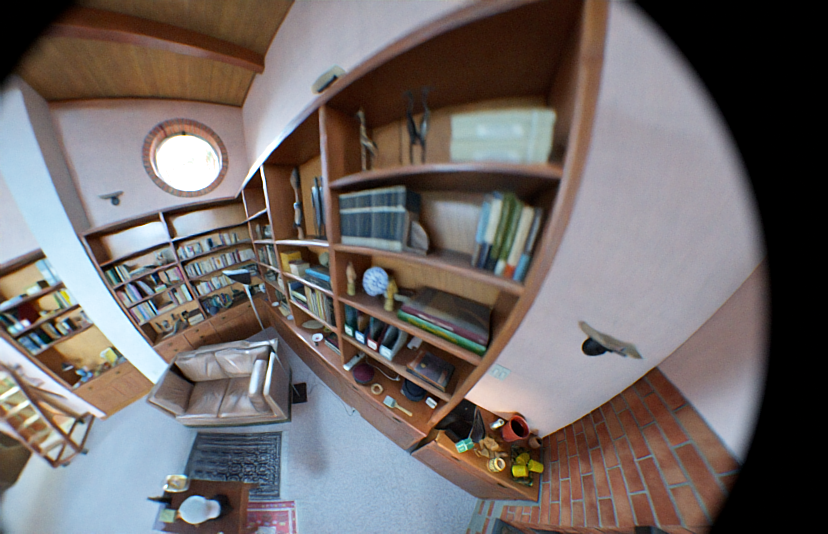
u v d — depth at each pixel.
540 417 0.595
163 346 1.606
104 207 0.682
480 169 0.267
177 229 1.558
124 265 1.008
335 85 0.321
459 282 0.763
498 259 0.382
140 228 1.141
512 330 0.369
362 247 0.701
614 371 0.257
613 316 0.249
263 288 2.801
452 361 0.898
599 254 0.248
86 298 0.665
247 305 2.618
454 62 0.165
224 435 1.287
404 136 0.564
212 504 0.502
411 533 0.641
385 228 0.619
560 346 0.458
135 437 0.891
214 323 2.222
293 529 0.673
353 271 0.921
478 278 0.405
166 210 1.181
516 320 0.352
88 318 0.730
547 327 0.493
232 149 1.597
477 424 0.804
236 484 0.748
